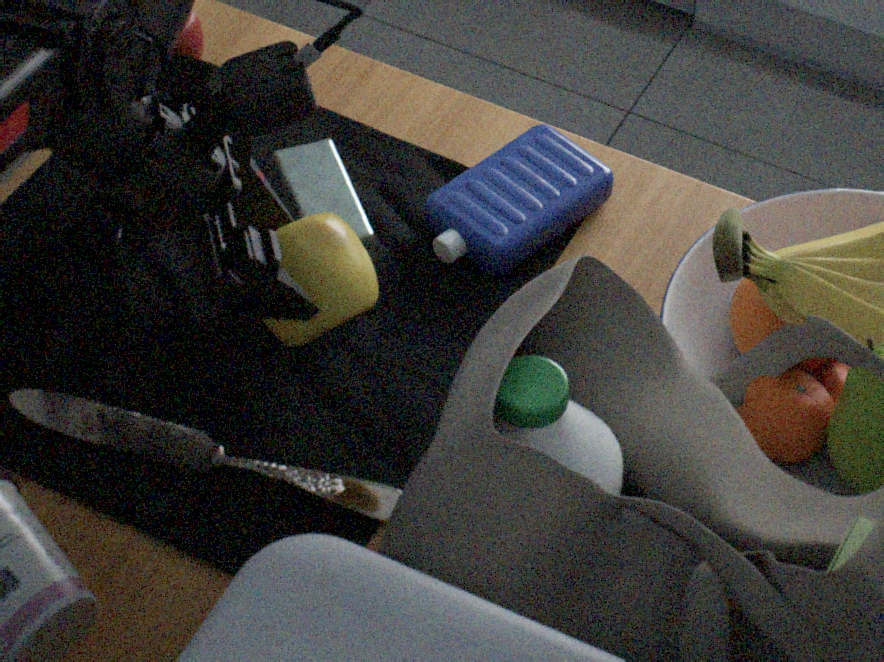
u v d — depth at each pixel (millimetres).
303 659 849
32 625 1064
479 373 1005
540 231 1365
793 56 2942
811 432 1202
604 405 1069
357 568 886
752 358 1226
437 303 1338
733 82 2899
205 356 1287
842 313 1200
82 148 1062
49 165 1411
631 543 1039
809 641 942
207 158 1107
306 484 1207
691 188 1445
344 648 854
